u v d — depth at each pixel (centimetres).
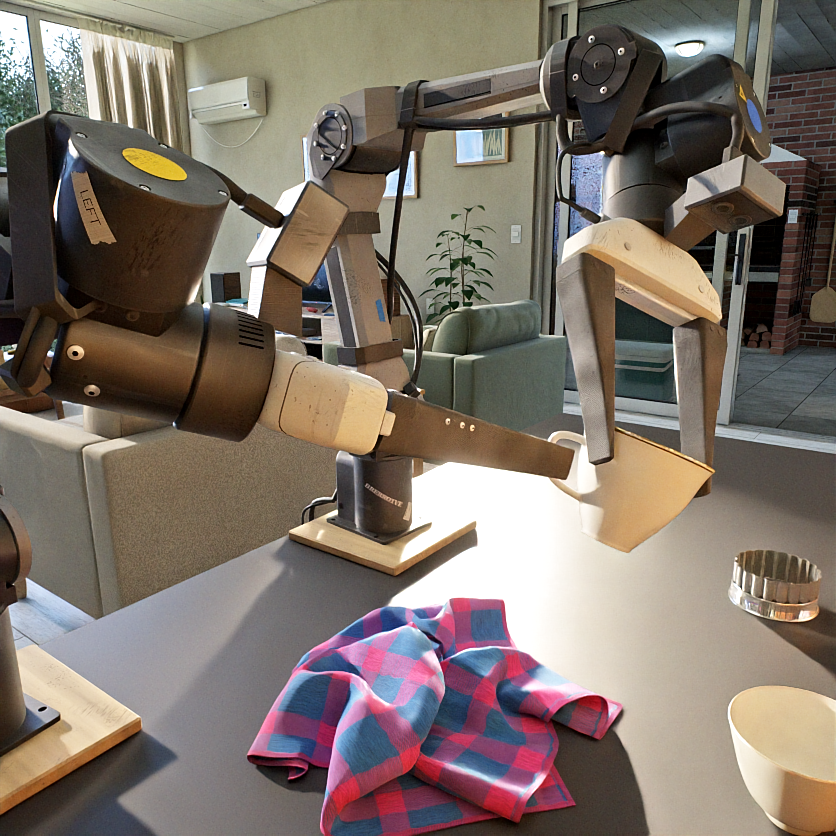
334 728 46.9
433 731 46.4
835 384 547.1
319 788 42.4
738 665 54.3
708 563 71.3
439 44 488.5
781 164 646.0
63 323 27.1
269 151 609.3
